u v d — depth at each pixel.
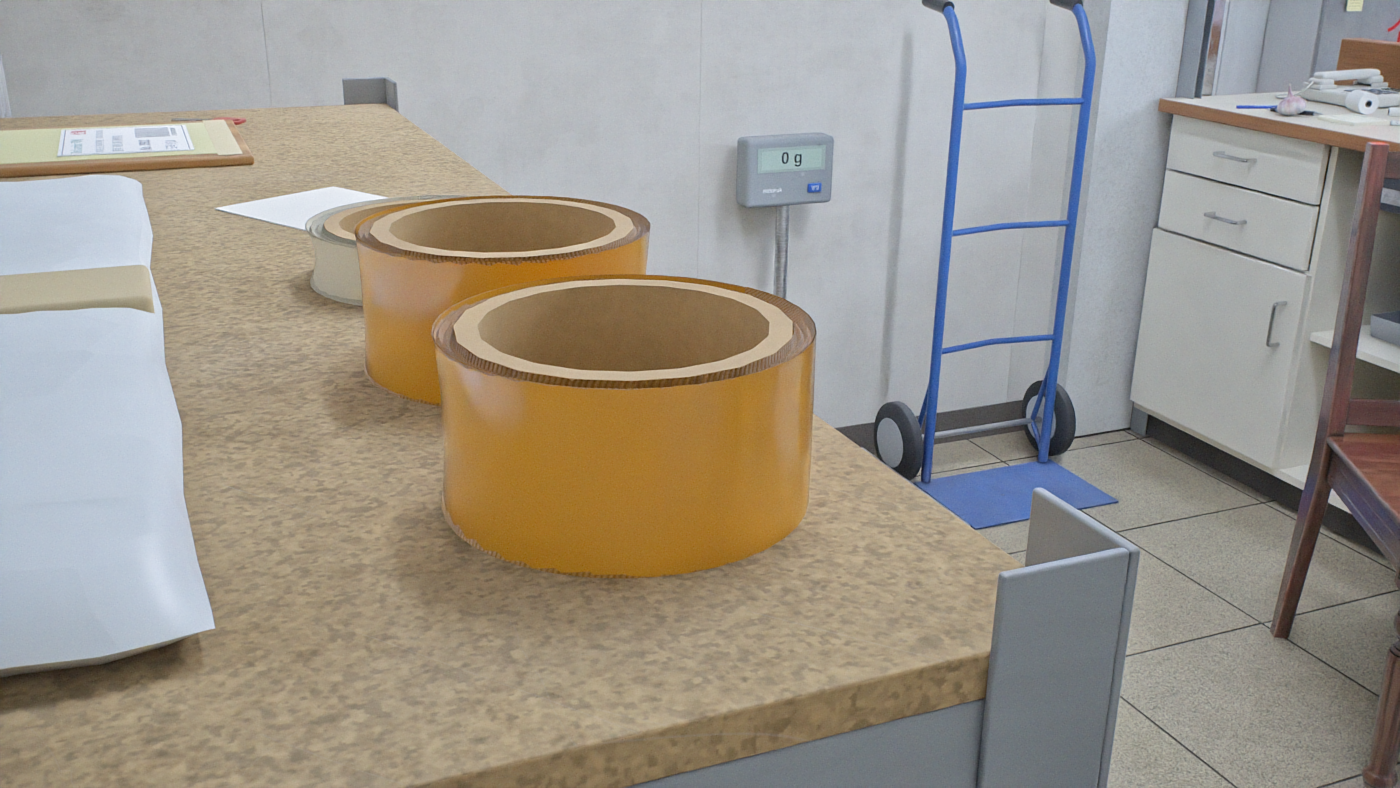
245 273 0.564
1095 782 0.307
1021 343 3.516
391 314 0.417
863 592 0.309
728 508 0.317
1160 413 3.449
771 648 0.285
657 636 0.289
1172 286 3.351
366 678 0.272
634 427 0.302
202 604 0.281
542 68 2.769
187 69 2.504
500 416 0.308
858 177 3.154
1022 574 0.277
